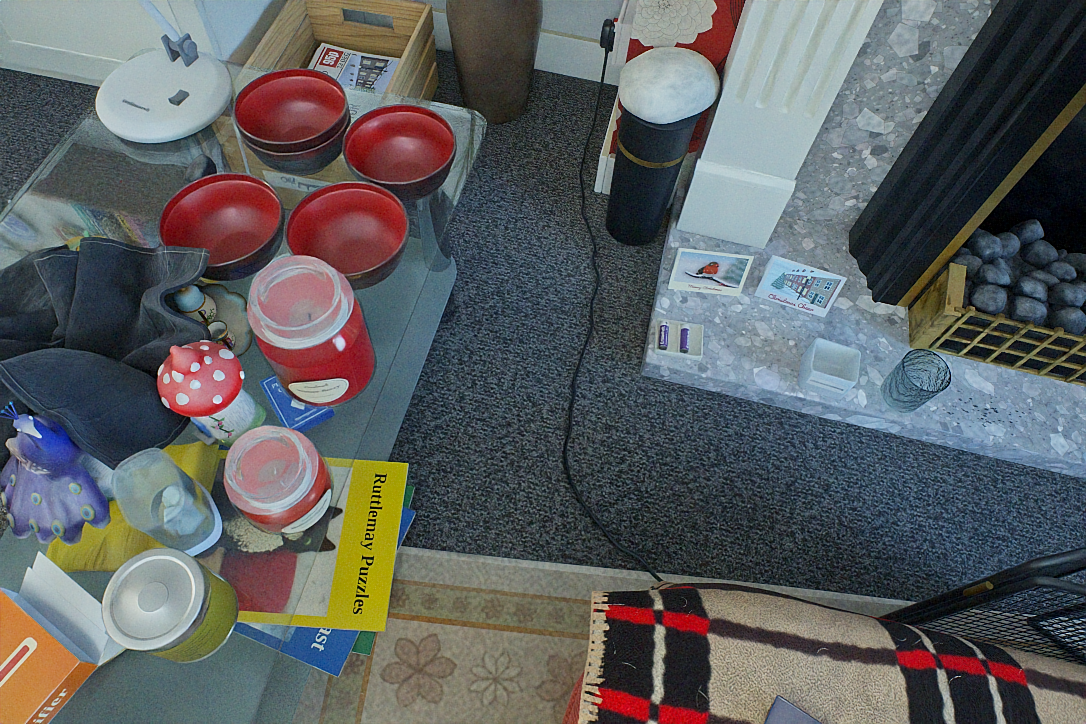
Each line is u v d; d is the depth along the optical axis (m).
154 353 0.640
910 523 1.071
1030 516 1.087
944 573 1.035
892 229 1.144
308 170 0.785
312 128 0.830
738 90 1.018
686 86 0.994
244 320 0.718
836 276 1.135
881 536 1.059
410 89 1.307
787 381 1.127
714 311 1.187
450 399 1.134
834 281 1.142
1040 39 0.819
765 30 0.929
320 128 0.831
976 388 1.141
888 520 1.072
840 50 0.927
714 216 1.219
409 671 0.925
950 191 1.004
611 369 1.178
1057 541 1.068
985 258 1.100
